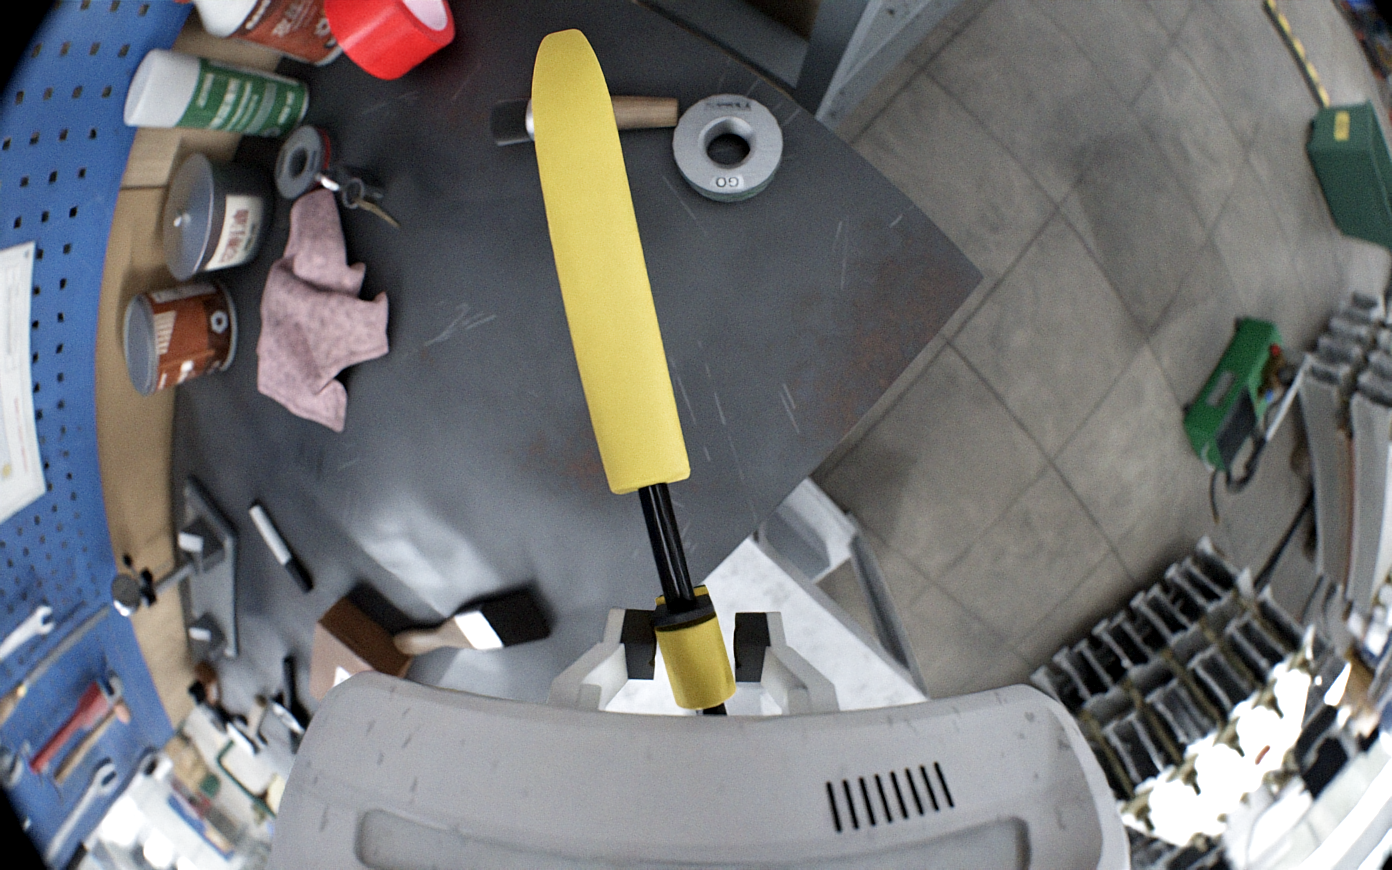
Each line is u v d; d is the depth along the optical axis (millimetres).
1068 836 61
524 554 416
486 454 387
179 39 125
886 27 447
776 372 352
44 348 127
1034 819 69
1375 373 543
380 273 341
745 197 307
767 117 266
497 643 434
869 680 632
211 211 237
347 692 92
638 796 83
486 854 67
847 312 334
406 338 358
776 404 359
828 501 1131
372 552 434
